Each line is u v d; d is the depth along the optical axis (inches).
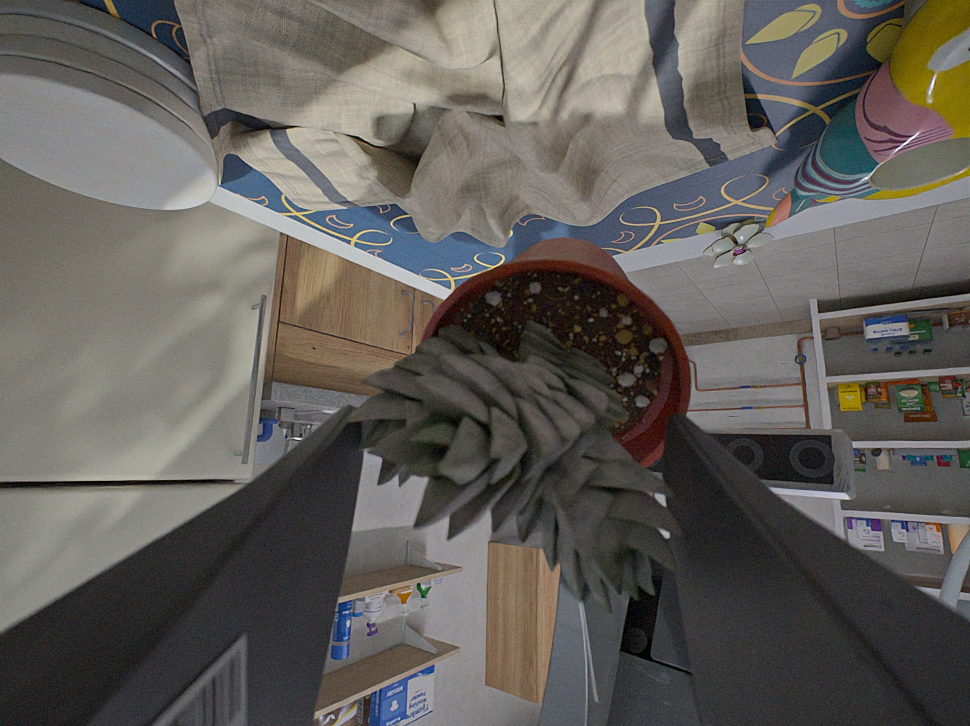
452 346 4.17
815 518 124.32
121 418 32.03
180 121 8.63
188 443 35.12
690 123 9.30
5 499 27.30
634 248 15.96
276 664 2.58
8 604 26.98
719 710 2.72
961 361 112.86
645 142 10.39
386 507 82.20
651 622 8.13
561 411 3.11
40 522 28.37
